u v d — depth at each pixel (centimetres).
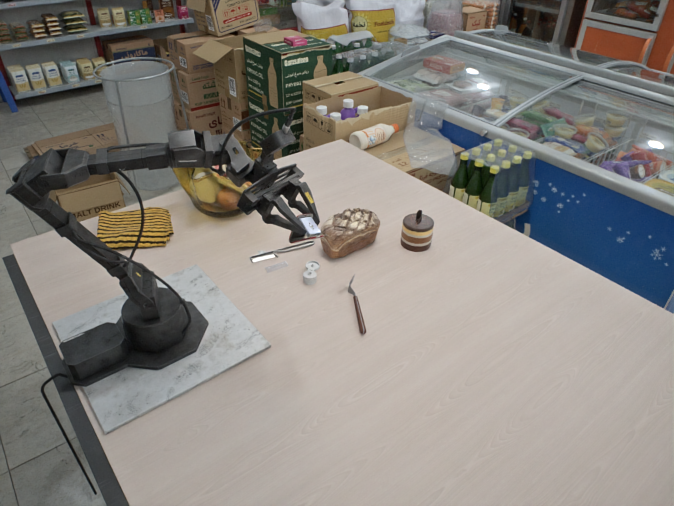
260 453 89.3
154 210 149.5
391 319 117.3
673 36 405.3
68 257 135.1
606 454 89.6
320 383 102.0
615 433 93.1
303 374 103.8
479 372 104.7
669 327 115.9
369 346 110.3
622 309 120.7
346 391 100.5
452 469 87.2
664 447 90.7
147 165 87.0
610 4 466.9
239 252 137.8
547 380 103.1
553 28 548.4
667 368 105.9
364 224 133.8
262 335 111.6
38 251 137.2
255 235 144.5
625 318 118.2
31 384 194.9
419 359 107.5
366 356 108.0
